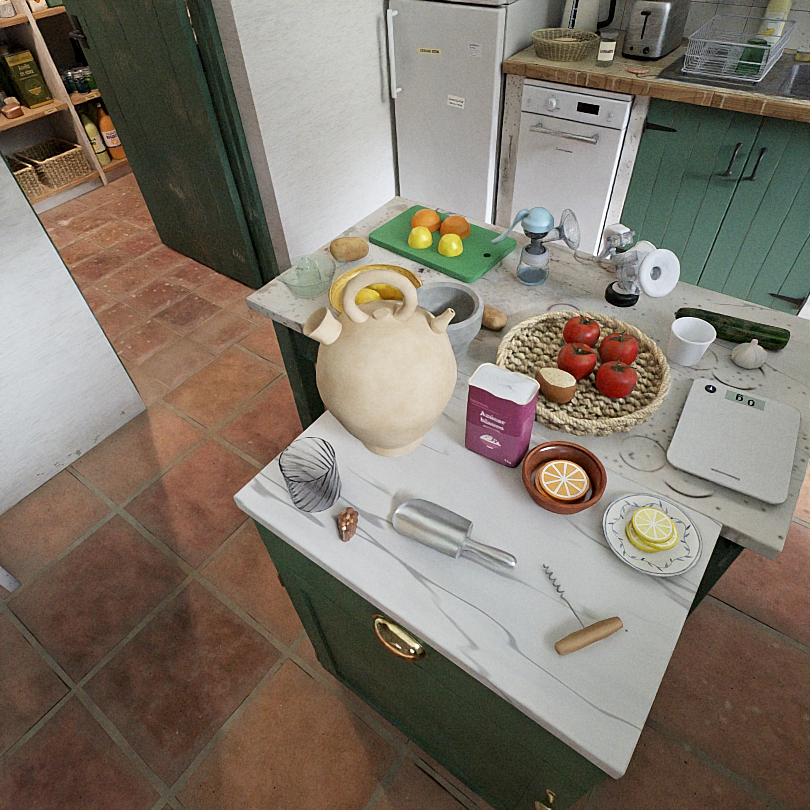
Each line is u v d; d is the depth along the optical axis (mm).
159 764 1391
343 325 755
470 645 680
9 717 1483
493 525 792
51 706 1496
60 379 1908
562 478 815
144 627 1634
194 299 2764
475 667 662
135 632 1625
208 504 1920
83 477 2029
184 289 2828
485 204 2704
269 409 2217
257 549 1791
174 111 2282
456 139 2578
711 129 1997
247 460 2046
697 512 791
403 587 735
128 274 2951
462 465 867
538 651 671
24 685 1537
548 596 717
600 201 2375
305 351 1312
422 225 1349
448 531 781
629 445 903
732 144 1986
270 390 2292
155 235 3226
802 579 1634
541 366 1018
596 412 932
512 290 1209
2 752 1427
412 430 780
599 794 1305
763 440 874
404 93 2593
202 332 2579
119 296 2814
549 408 949
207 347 2502
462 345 1015
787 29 2137
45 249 1699
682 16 2119
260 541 1810
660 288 1049
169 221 2910
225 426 2166
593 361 957
